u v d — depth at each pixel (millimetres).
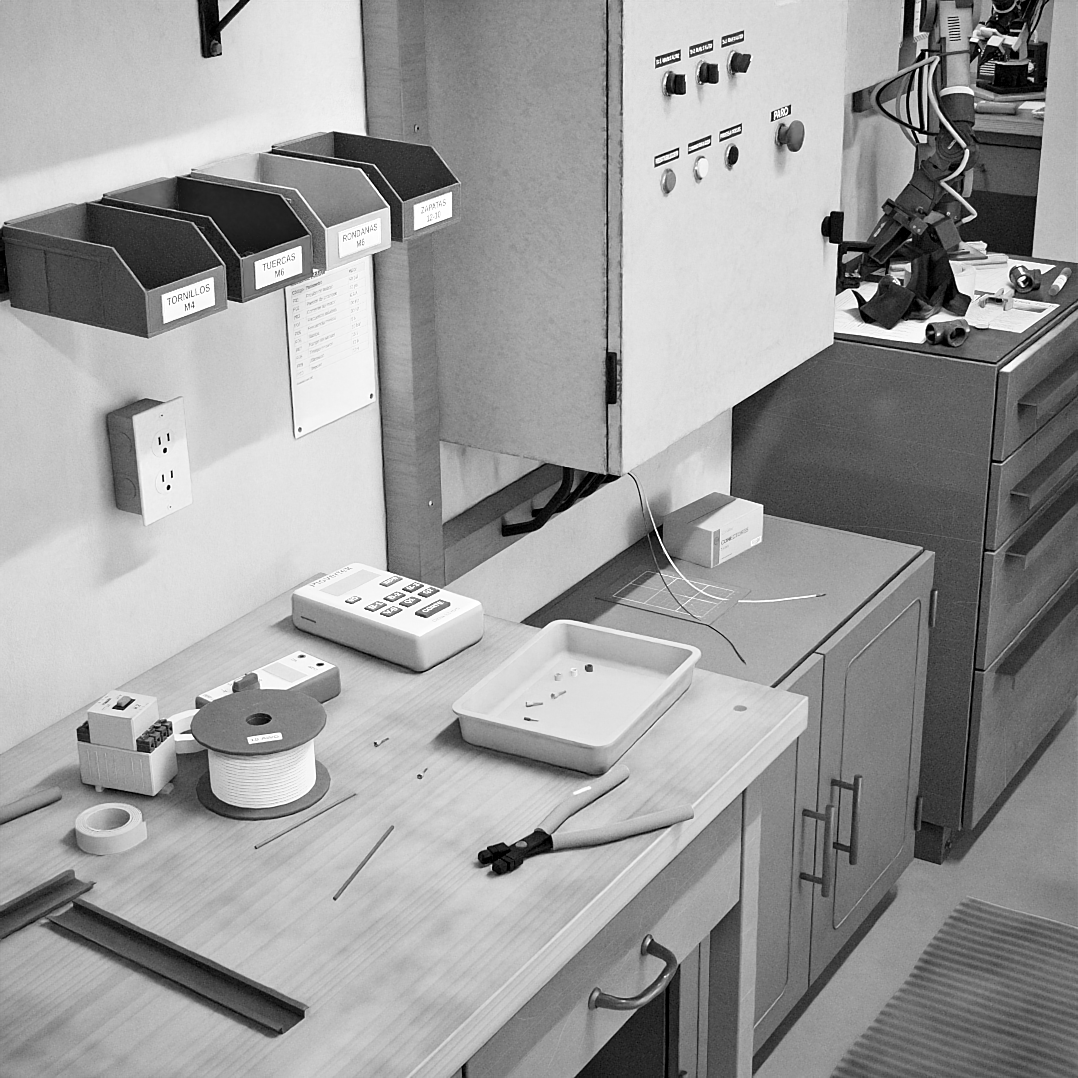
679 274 2300
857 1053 2786
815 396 3060
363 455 2299
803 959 2755
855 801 2696
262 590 2183
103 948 1575
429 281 2253
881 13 3069
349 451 2273
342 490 2277
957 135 3156
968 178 3308
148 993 1519
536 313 2262
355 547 2322
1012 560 3077
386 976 1535
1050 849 3285
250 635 2109
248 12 1976
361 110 2167
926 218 3230
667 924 1847
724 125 2324
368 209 1948
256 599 2177
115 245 1802
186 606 2076
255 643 2091
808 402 3070
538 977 1568
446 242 2296
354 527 2312
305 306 2144
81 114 1808
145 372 1950
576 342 2246
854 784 2688
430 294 2260
